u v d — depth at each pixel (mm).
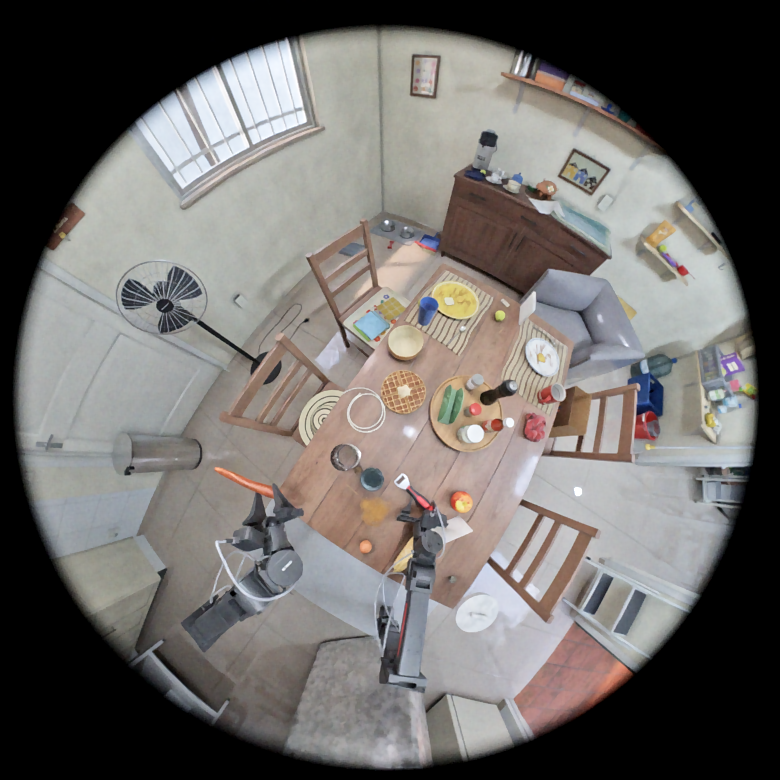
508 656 944
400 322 832
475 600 384
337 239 797
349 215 1703
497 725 568
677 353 1115
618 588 818
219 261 1000
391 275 1828
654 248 742
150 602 910
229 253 1025
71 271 338
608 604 802
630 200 673
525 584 565
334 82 617
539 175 953
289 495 665
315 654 997
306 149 905
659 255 724
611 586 877
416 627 311
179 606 1029
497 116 736
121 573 765
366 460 697
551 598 446
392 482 677
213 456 1412
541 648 934
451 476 678
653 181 481
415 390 745
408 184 1602
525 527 1253
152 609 976
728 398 563
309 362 859
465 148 1057
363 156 1281
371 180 1571
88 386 620
